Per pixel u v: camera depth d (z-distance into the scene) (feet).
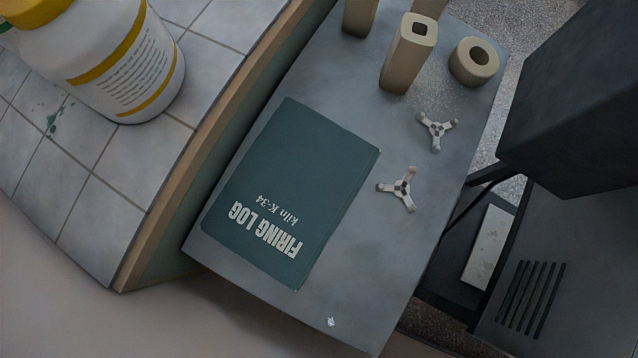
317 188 1.300
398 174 1.367
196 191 1.194
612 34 0.771
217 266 1.254
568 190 1.259
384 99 1.435
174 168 1.021
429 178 1.370
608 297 0.927
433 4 1.207
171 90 0.993
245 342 1.184
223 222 1.254
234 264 1.260
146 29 0.752
